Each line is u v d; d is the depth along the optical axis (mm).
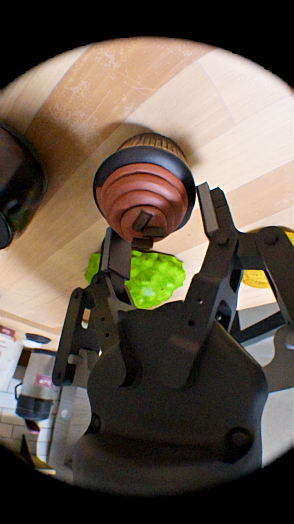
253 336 528
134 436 70
